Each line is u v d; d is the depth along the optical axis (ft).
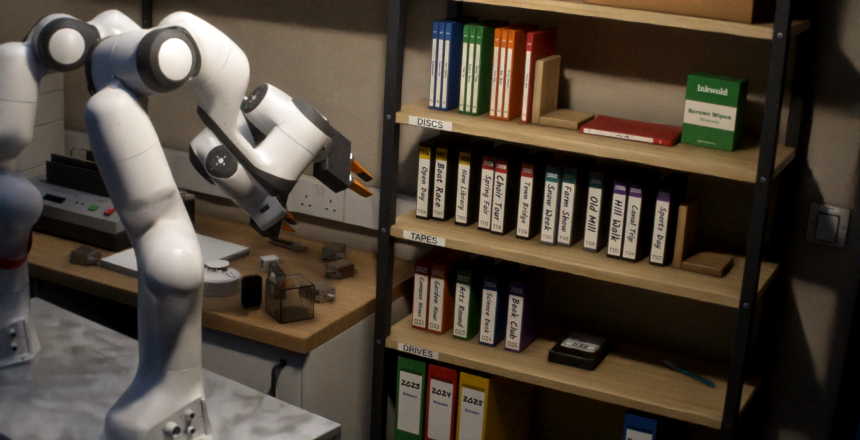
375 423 8.972
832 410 8.389
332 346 8.364
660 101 8.467
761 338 8.373
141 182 6.294
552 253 8.132
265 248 9.738
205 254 9.335
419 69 9.287
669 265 8.015
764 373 8.422
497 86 8.186
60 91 10.740
